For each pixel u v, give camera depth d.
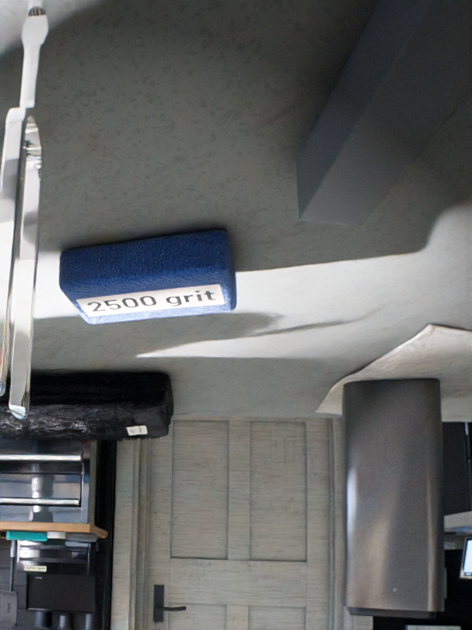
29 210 0.129
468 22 0.117
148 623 2.368
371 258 0.265
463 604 2.050
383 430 0.433
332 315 0.333
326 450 2.337
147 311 0.294
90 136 0.195
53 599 2.188
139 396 0.452
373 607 0.421
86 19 0.147
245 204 0.231
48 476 1.869
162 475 2.430
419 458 0.420
